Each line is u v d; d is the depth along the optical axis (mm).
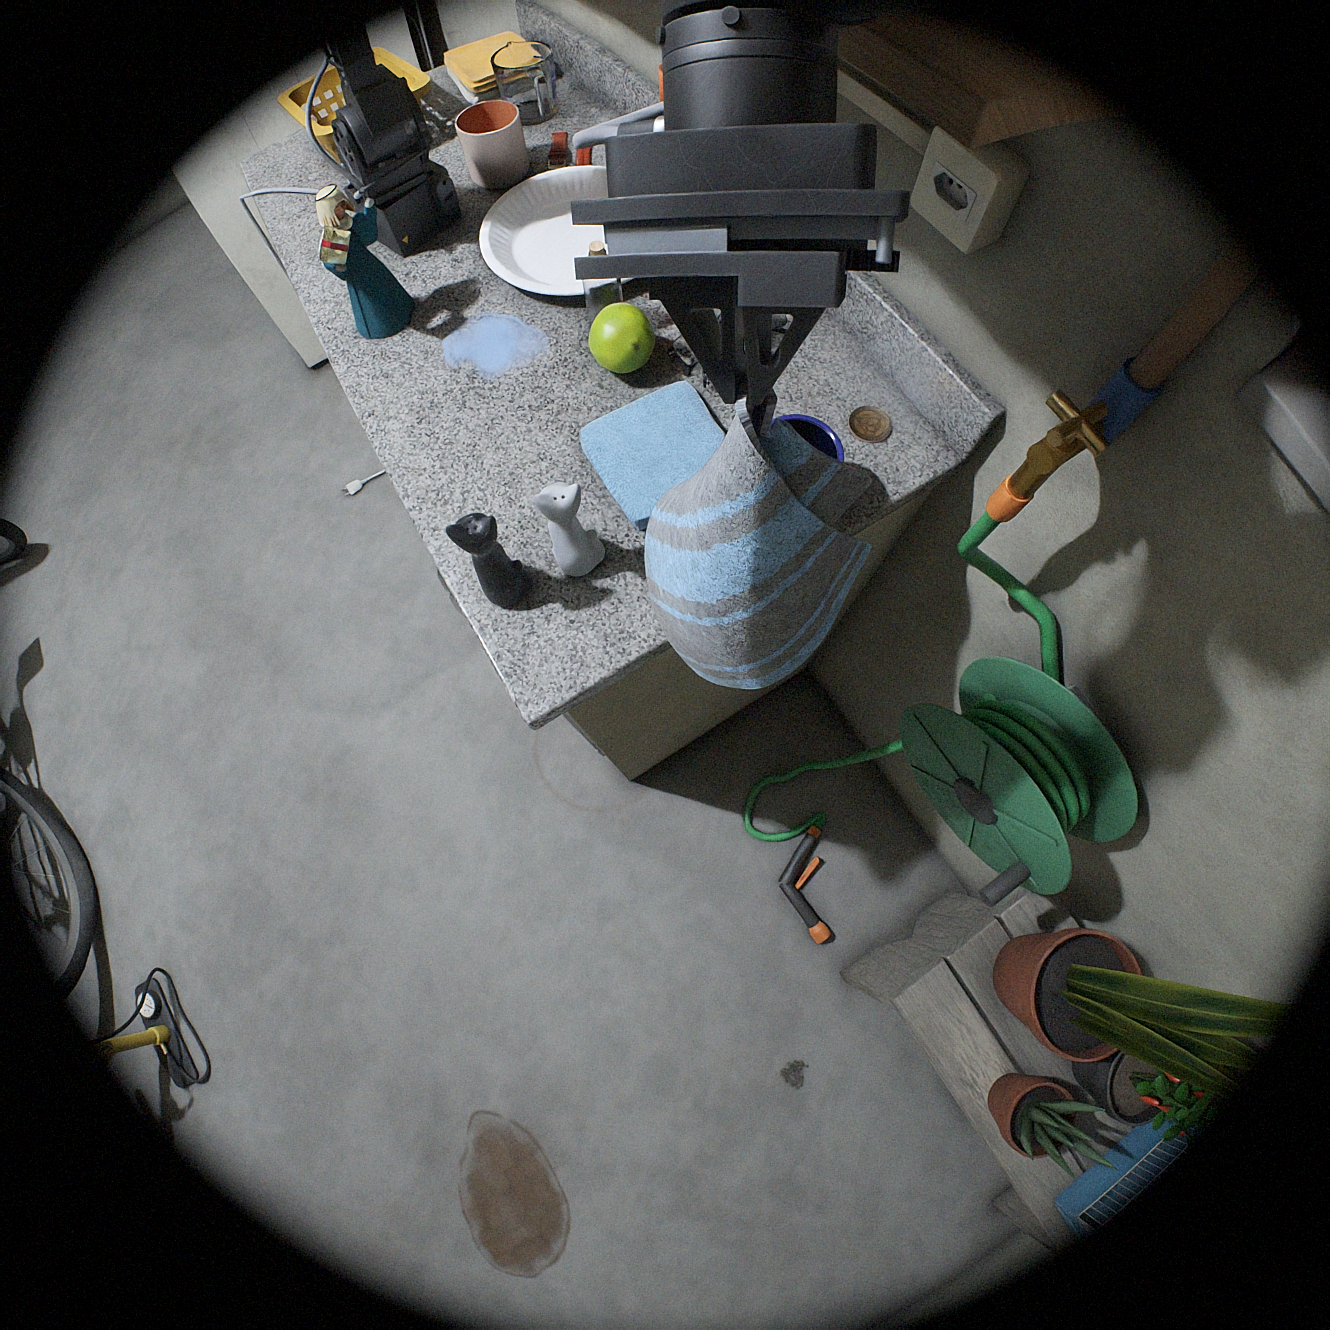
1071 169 362
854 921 1277
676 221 186
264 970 1242
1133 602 528
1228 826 543
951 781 739
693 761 1375
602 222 184
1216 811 550
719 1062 1198
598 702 654
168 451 1633
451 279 681
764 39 150
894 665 1034
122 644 1461
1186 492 426
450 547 580
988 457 598
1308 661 393
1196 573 453
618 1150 1148
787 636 374
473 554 484
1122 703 605
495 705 1413
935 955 1023
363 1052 1198
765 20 147
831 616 390
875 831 1330
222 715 1407
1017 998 739
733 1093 1180
